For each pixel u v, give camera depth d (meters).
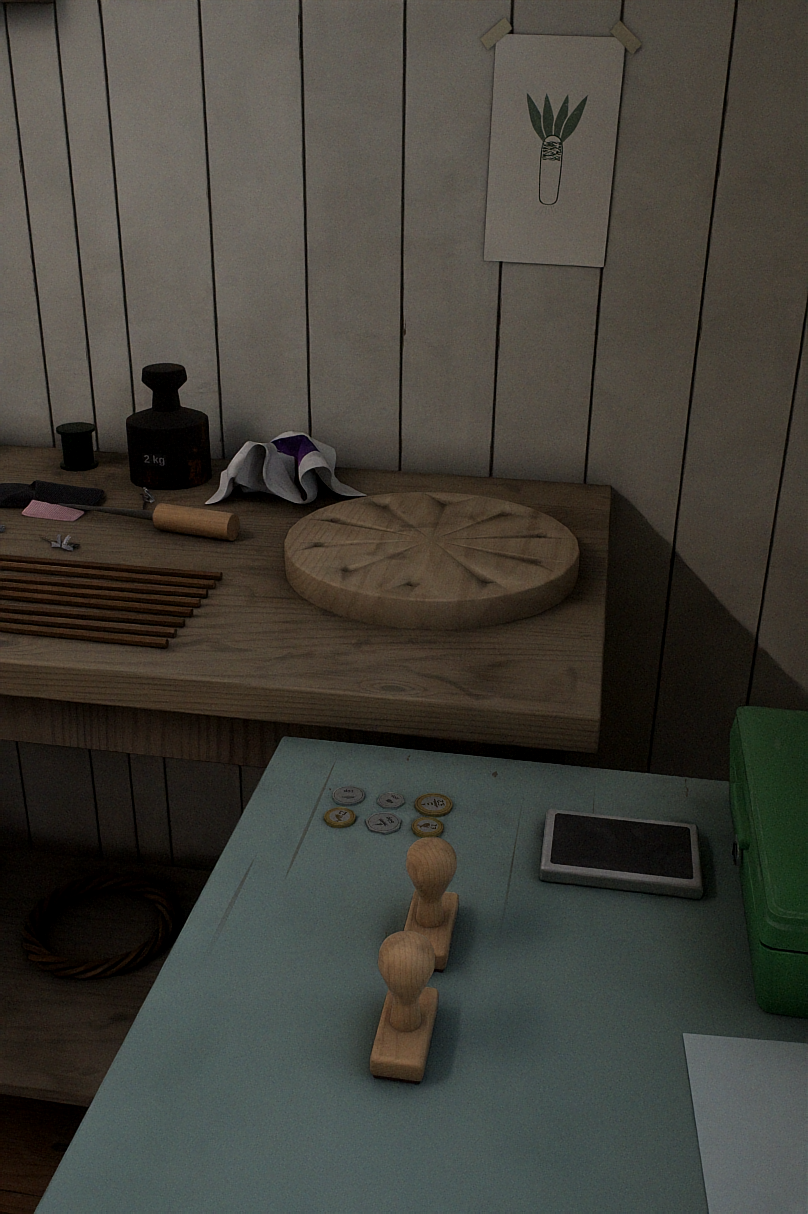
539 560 1.167
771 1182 0.598
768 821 0.746
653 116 1.304
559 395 1.449
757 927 0.697
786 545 1.477
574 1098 0.646
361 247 1.417
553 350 1.428
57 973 1.516
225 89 1.369
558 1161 0.609
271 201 1.412
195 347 1.503
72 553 1.243
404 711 0.974
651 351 1.408
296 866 0.830
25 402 1.575
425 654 1.041
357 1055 0.672
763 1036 0.690
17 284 1.510
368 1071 0.662
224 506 1.380
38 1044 1.418
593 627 1.095
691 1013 0.706
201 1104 0.639
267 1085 0.652
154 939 1.557
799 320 1.365
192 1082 0.653
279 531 1.309
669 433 1.445
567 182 1.344
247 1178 0.597
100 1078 1.372
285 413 1.519
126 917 1.631
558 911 0.789
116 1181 0.595
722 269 1.357
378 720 0.982
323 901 0.795
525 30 1.291
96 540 1.277
